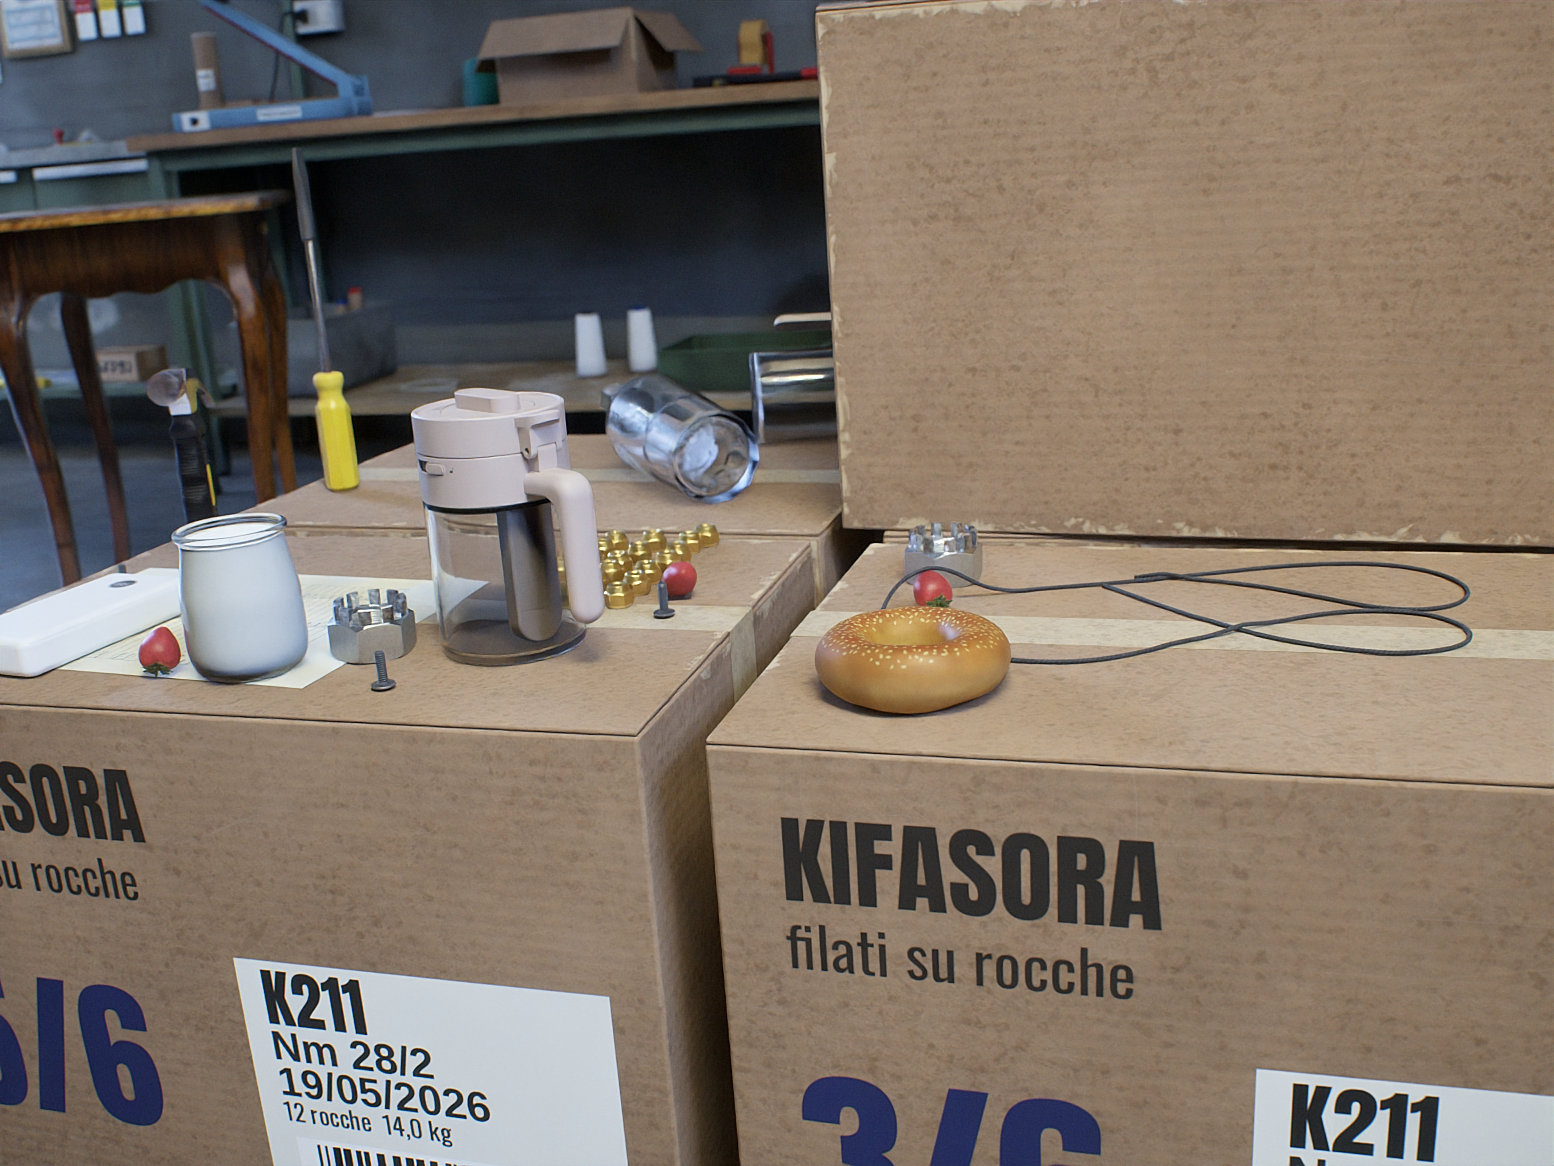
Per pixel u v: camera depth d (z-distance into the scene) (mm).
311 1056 904
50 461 2546
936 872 749
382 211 4338
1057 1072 763
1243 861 704
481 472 857
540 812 811
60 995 947
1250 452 1029
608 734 787
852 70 1045
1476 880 675
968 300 1064
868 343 1097
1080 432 1064
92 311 4716
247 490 3962
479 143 3444
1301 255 983
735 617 954
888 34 1030
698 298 4145
